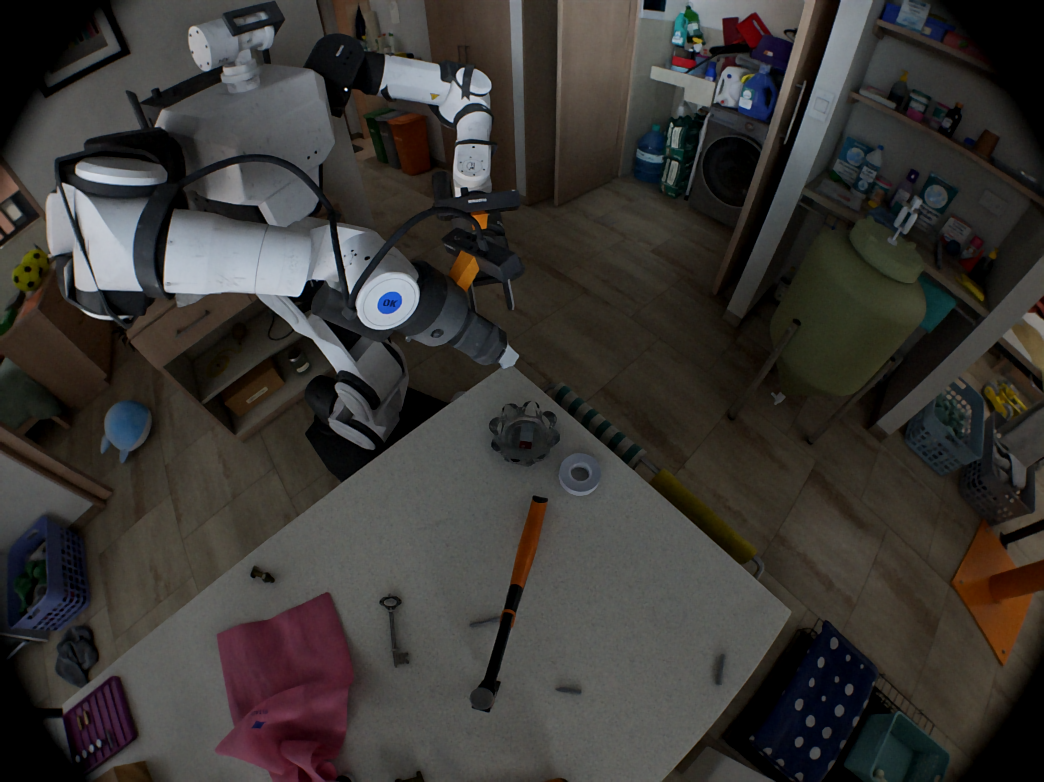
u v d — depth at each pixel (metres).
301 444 1.569
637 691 0.466
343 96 0.547
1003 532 1.117
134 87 0.653
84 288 0.193
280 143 0.451
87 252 0.180
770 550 1.261
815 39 0.930
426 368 1.790
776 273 1.904
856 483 1.380
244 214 0.495
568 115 2.083
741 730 0.858
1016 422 0.874
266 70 0.431
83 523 1.253
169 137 0.345
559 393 0.821
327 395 1.280
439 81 0.619
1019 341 0.825
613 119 2.398
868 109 1.061
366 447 1.258
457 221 0.611
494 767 0.407
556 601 0.552
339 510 0.637
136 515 1.332
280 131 0.436
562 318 1.953
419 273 0.410
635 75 2.220
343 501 0.647
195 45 0.291
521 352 1.830
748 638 0.494
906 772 0.627
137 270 0.202
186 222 0.219
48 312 1.306
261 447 1.560
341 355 0.861
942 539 1.169
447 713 0.454
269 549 0.589
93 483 1.264
